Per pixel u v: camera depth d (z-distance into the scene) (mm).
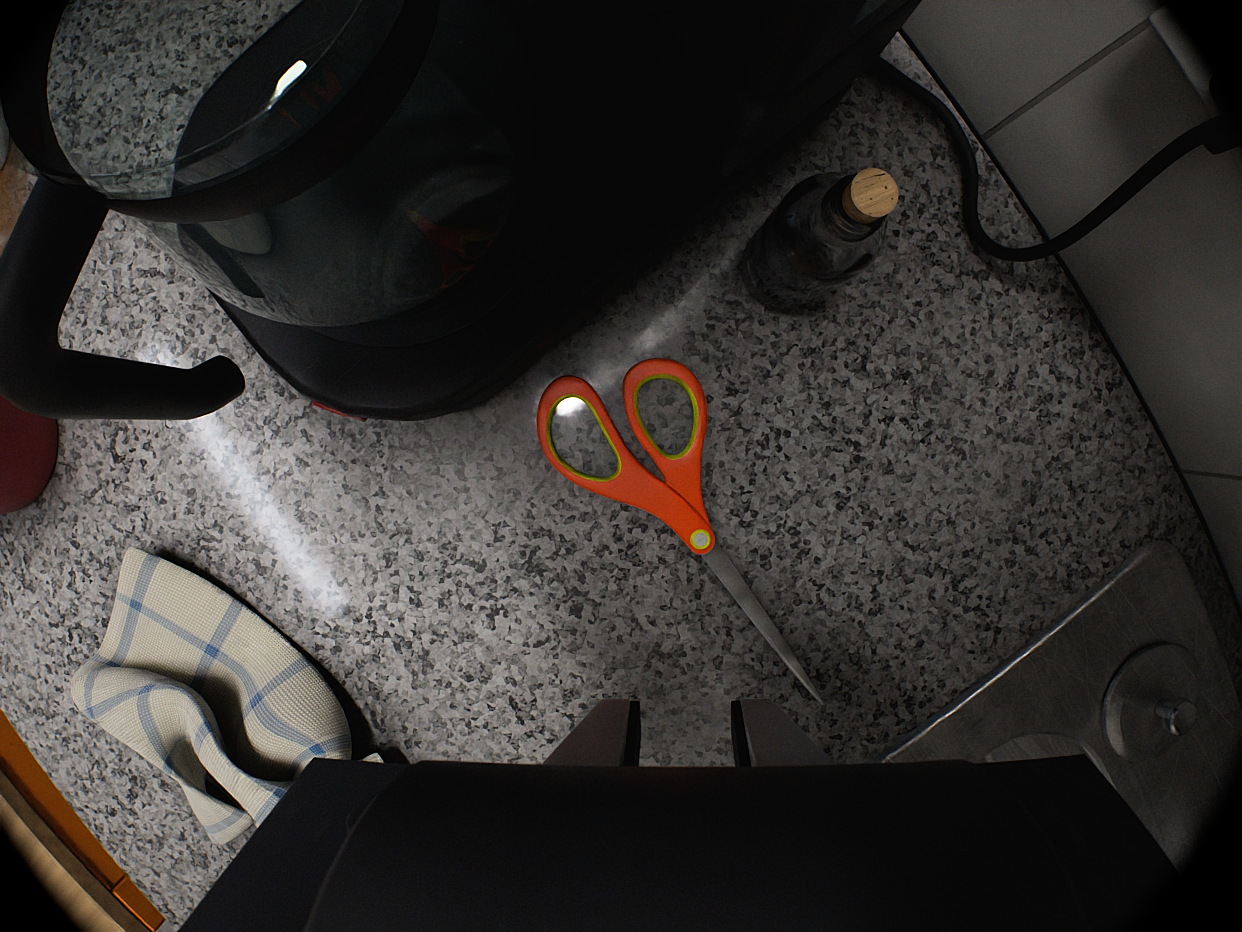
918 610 292
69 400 133
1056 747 337
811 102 211
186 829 297
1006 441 287
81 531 287
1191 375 247
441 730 294
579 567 289
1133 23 171
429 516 287
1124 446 287
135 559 268
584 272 241
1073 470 288
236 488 286
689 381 277
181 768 269
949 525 289
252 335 242
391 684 292
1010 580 291
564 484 287
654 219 240
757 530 289
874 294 282
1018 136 256
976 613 292
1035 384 285
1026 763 72
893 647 293
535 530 288
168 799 296
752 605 285
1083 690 293
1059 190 255
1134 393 286
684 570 290
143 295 280
